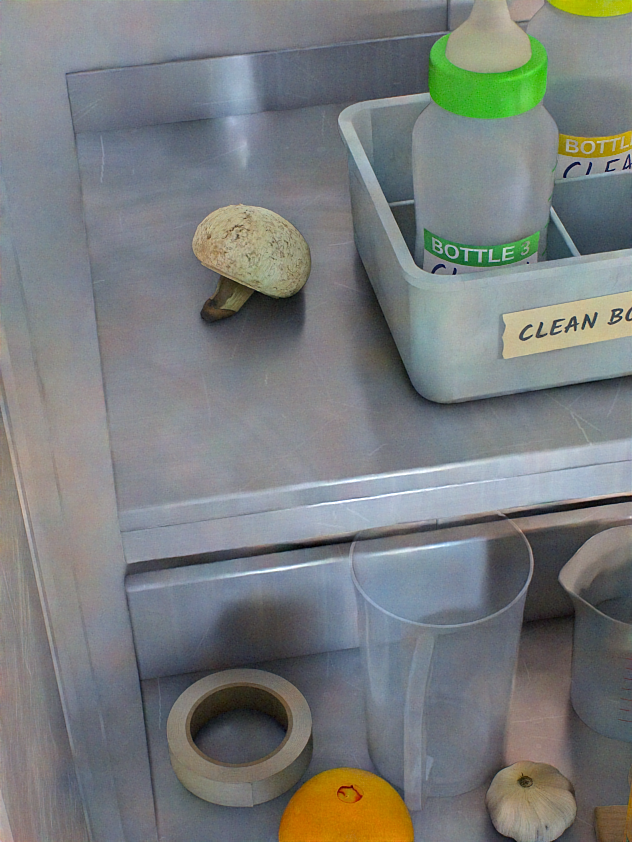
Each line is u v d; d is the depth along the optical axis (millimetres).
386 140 751
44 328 950
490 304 647
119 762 1213
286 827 951
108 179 831
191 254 777
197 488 650
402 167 761
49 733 984
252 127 866
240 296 730
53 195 895
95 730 1181
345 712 1096
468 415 679
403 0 856
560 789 1006
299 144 851
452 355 661
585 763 1057
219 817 1034
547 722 1084
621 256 642
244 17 847
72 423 999
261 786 1031
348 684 1114
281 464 659
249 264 707
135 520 645
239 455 664
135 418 684
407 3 858
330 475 653
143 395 696
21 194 891
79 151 853
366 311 737
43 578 1066
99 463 1023
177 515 647
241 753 1072
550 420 675
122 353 719
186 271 766
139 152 850
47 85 852
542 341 666
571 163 711
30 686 897
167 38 847
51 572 1072
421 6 860
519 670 1119
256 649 1123
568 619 1154
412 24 866
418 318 653
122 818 1256
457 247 644
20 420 986
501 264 647
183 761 1039
